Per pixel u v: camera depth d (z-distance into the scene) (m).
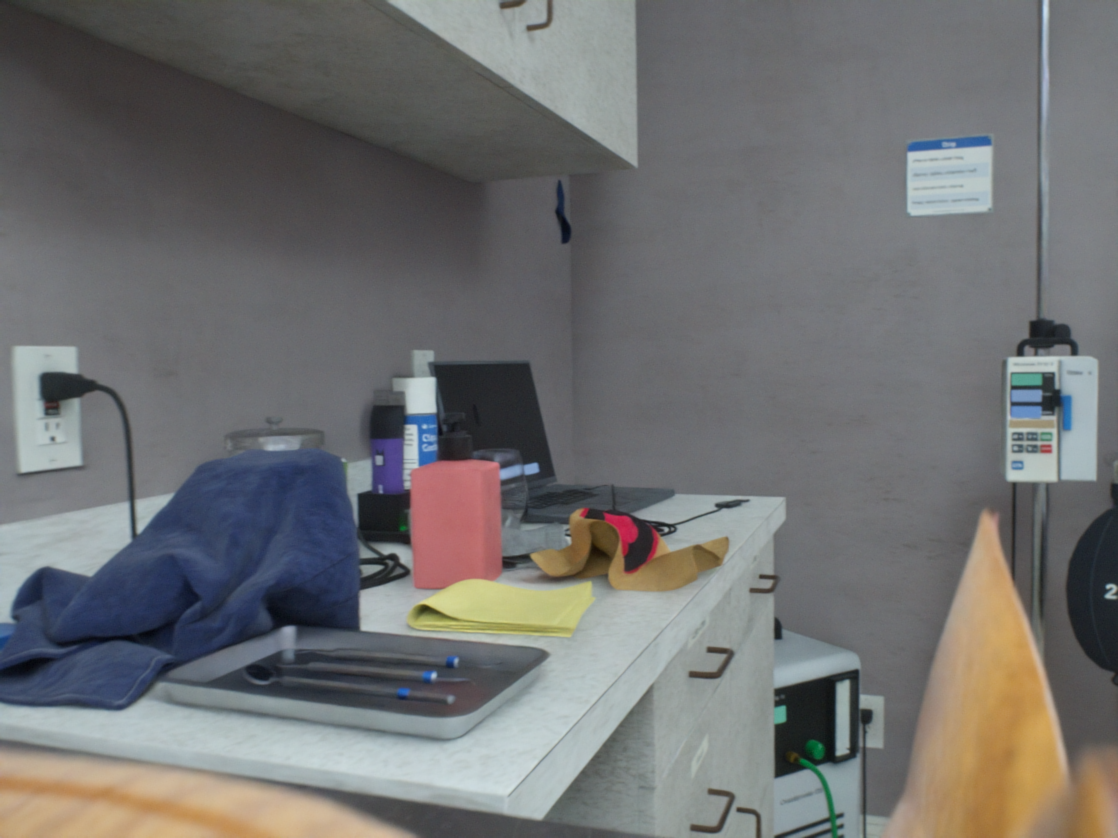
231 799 0.159
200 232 1.123
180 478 1.094
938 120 2.036
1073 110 1.953
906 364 2.086
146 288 1.044
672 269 2.240
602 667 0.768
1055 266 1.981
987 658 0.140
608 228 2.283
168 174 1.074
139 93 1.033
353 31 0.974
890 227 2.080
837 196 2.112
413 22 0.956
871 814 2.166
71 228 0.951
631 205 2.262
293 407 1.293
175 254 1.085
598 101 1.491
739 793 1.387
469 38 1.062
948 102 2.028
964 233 2.033
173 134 1.081
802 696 1.867
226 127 1.164
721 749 1.256
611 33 1.553
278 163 1.259
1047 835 0.064
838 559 2.157
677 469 2.264
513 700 0.696
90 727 0.655
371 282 1.476
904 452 2.098
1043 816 0.067
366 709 0.627
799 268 2.147
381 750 0.609
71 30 0.948
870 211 2.091
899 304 2.084
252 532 0.810
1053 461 1.578
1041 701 0.134
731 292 2.199
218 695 0.681
